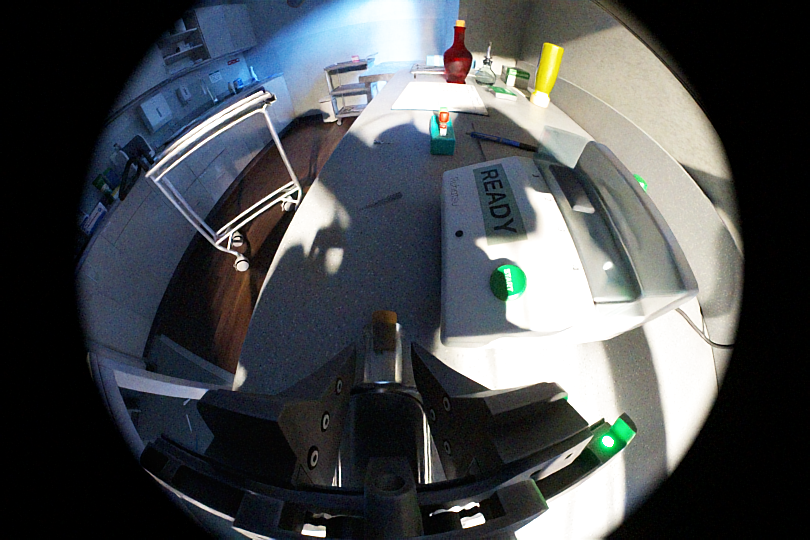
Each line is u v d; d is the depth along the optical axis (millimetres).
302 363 136
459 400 56
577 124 404
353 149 291
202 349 931
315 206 224
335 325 152
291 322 153
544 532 54
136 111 610
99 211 421
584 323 81
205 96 1352
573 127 383
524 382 123
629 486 52
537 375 124
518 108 418
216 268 1272
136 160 409
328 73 2081
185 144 545
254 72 1867
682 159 141
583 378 117
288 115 2429
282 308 159
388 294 164
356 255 185
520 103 450
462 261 127
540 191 130
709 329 95
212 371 862
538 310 93
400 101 402
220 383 831
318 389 63
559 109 468
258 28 1313
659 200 202
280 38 1527
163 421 598
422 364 91
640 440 73
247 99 803
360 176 250
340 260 183
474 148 283
